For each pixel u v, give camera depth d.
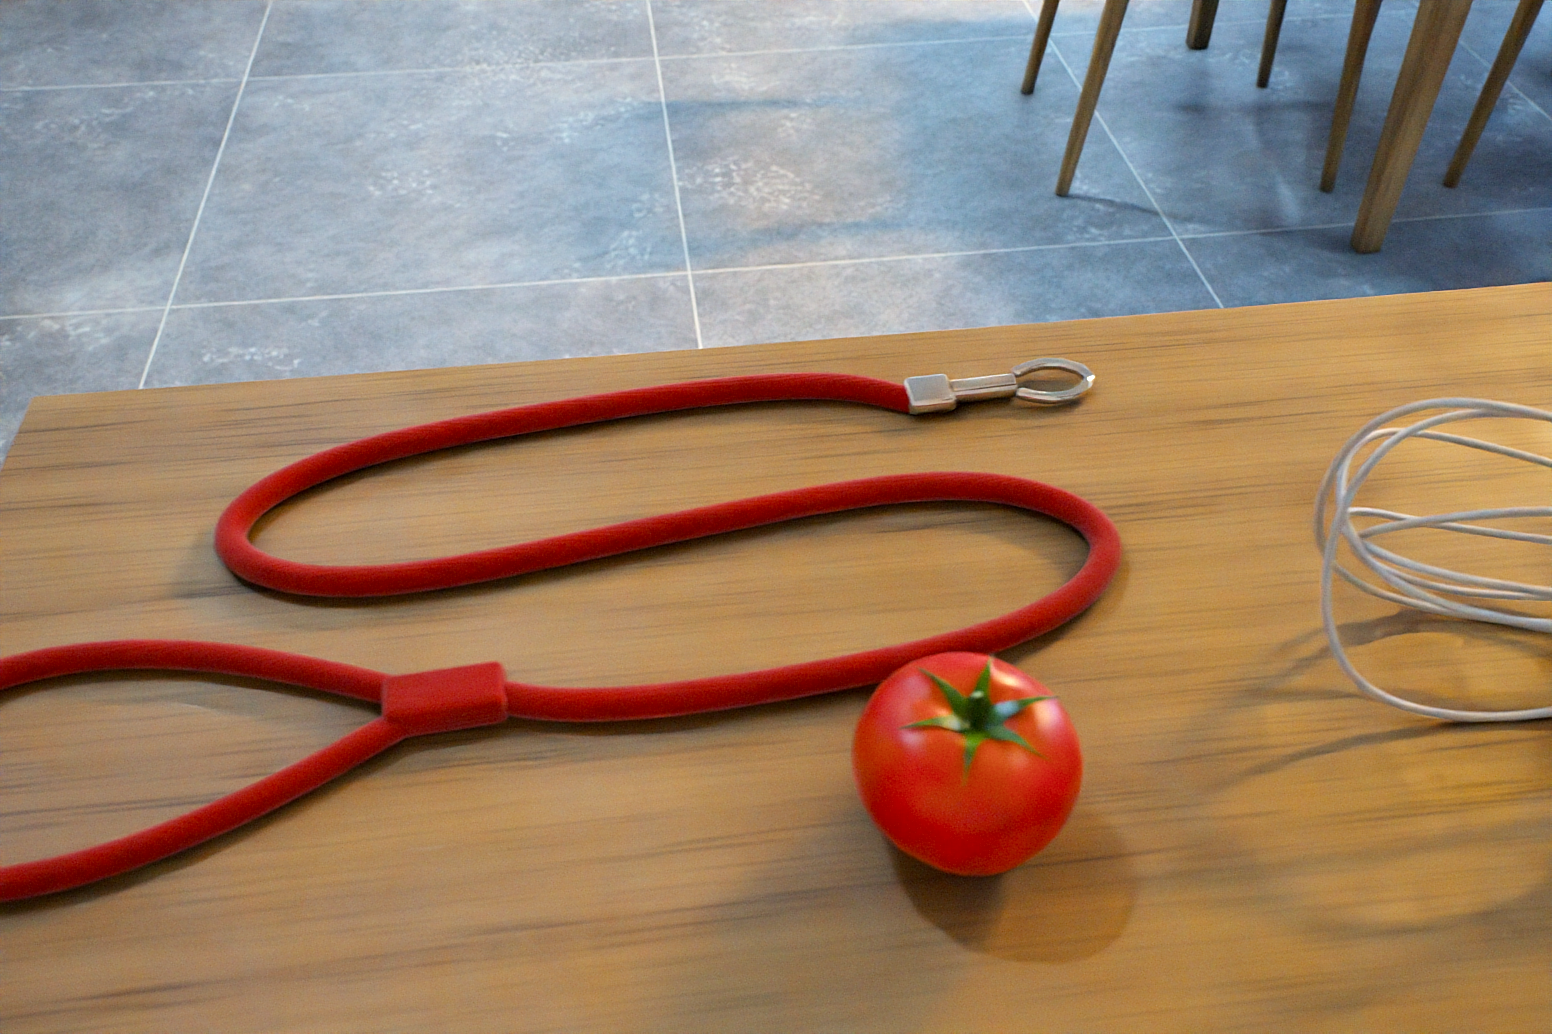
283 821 0.385
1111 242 2.300
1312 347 0.547
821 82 2.744
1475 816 0.385
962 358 0.543
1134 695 0.417
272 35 2.908
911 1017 0.342
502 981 0.349
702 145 2.555
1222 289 2.194
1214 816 0.385
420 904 0.366
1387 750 0.401
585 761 0.399
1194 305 2.162
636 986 0.348
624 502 0.482
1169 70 2.770
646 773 0.396
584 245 2.302
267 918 0.363
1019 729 0.351
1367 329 0.556
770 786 0.393
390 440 0.493
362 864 0.375
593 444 0.505
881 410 0.519
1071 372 0.530
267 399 0.526
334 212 2.381
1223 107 2.651
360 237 2.322
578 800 0.389
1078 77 2.751
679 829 0.382
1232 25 2.923
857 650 0.430
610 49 2.859
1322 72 2.756
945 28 2.926
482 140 2.572
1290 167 2.479
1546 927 0.360
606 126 2.611
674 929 0.360
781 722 0.410
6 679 0.416
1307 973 0.350
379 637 0.436
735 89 2.723
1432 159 2.494
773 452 0.502
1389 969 0.351
